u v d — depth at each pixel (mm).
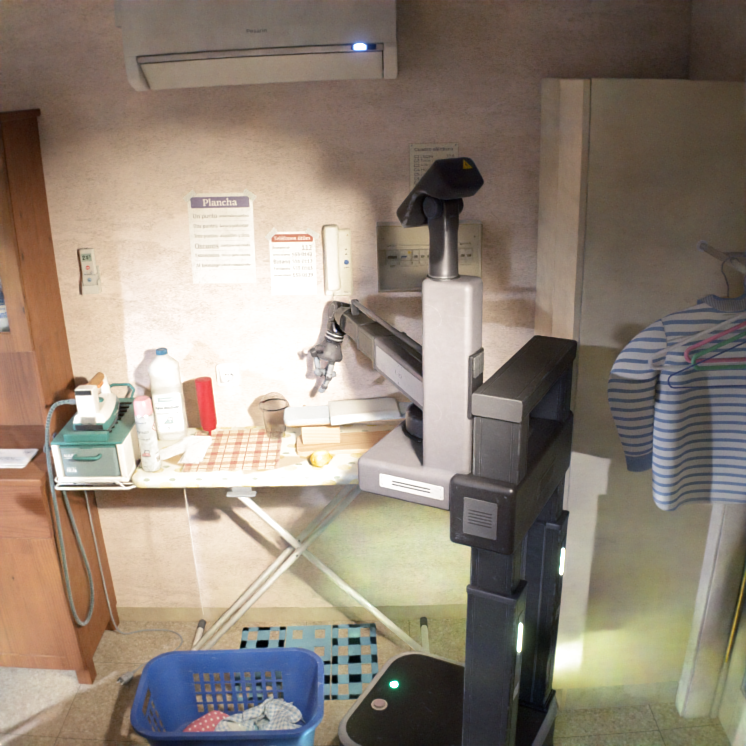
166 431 2641
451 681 2424
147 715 2365
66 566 2511
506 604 1785
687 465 1808
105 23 2326
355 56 2220
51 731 2533
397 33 2346
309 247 2583
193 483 2413
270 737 2210
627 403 1765
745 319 1688
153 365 2567
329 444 2568
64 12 2310
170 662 2539
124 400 2685
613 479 2286
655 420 1764
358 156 2480
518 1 2310
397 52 2200
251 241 2576
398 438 1930
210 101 2417
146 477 2416
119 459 2397
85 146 2462
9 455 2550
